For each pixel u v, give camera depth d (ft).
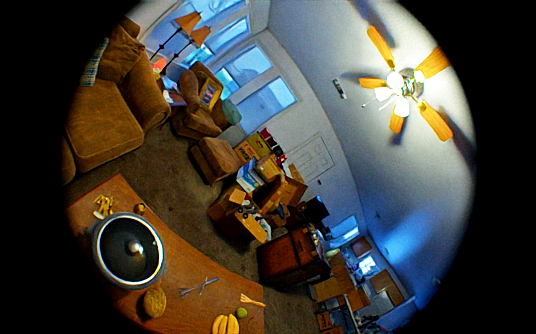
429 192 3.079
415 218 4.428
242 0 3.470
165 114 2.956
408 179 4.251
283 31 5.770
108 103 1.500
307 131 9.981
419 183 3.575
